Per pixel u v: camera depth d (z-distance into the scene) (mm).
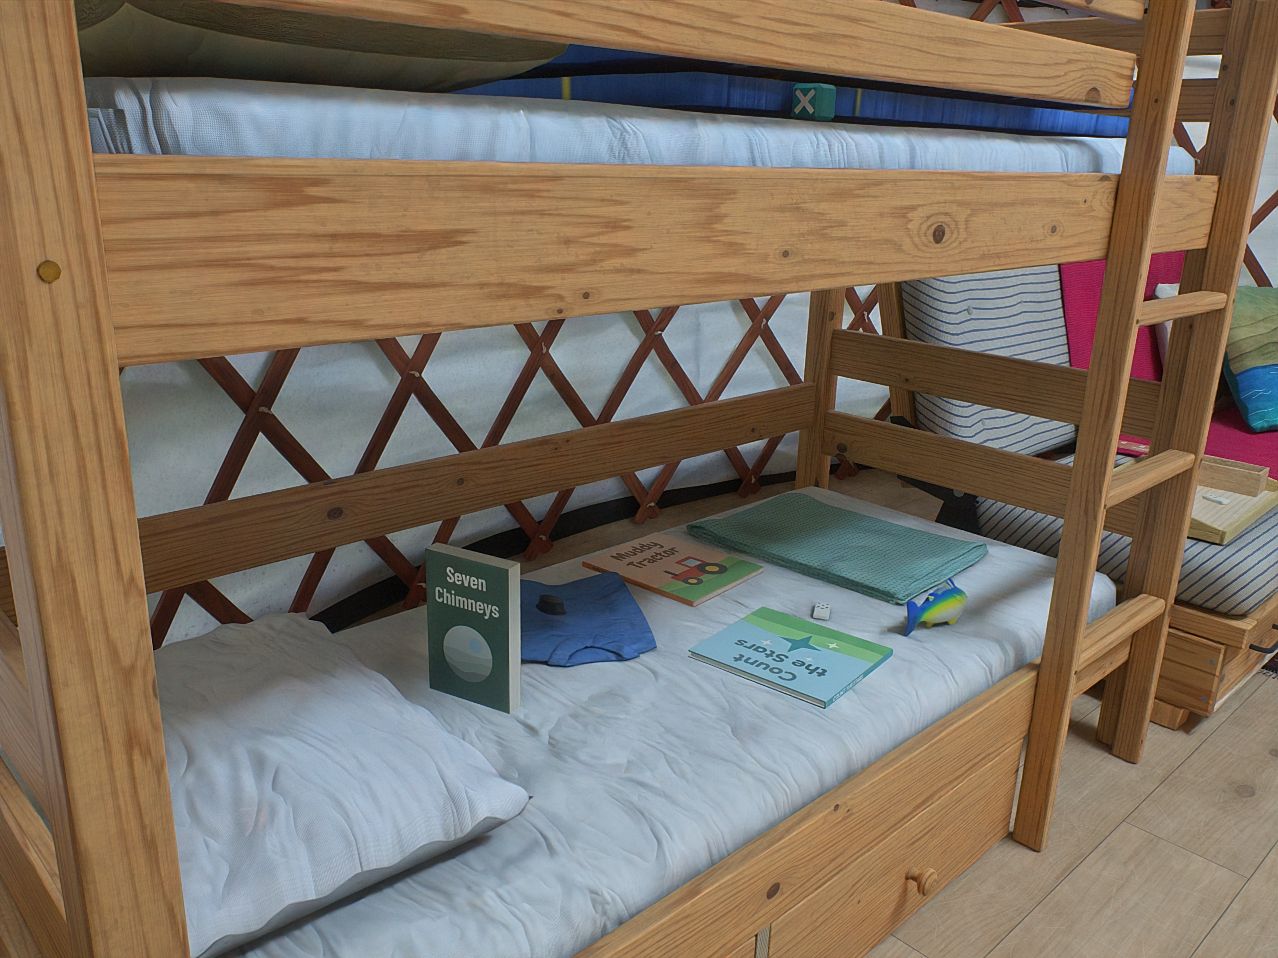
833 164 984
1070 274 2544
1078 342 2568
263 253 594
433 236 668
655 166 788
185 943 649
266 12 673
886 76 958
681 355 3016
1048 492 1936
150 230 549
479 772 1050
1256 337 2733
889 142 1046
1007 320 2344
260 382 1969
